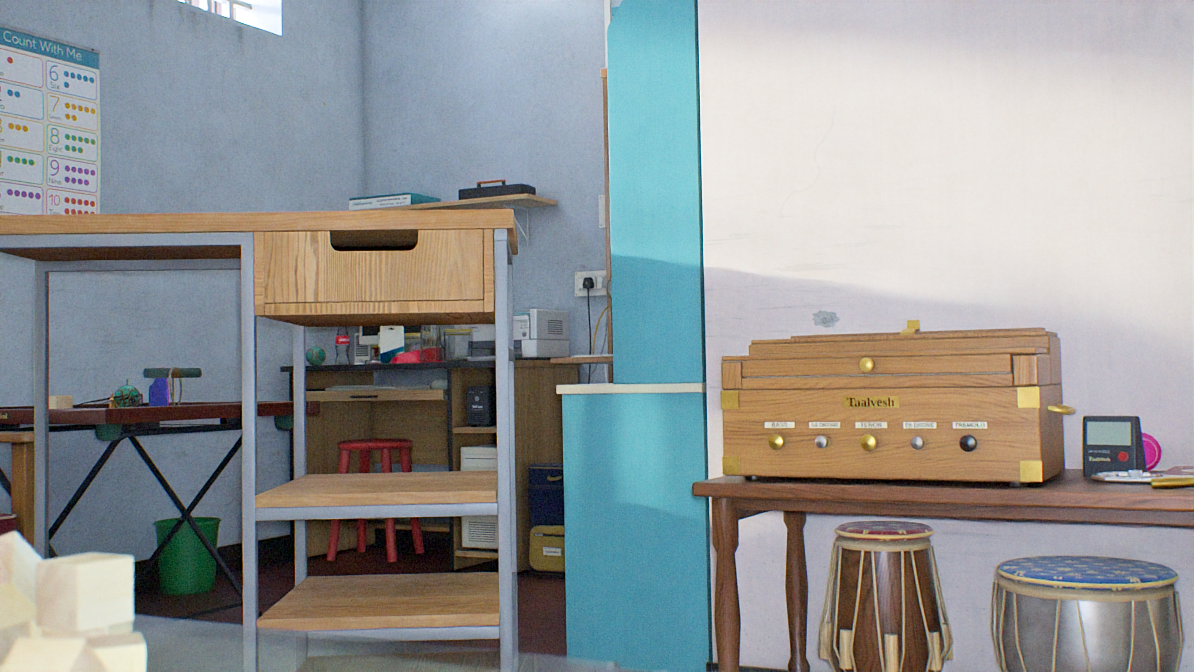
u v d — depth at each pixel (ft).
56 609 3.160
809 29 8.111
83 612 3.130
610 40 8.831
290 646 3.766
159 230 7.429
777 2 8.218
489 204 15.745
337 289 7.443
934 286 7.692
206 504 14.573
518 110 16.242
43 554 8.852
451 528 14.500
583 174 15.768
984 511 6.172
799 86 8.132
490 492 7.436
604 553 8.738
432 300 7.482
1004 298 7.498
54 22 12.962
